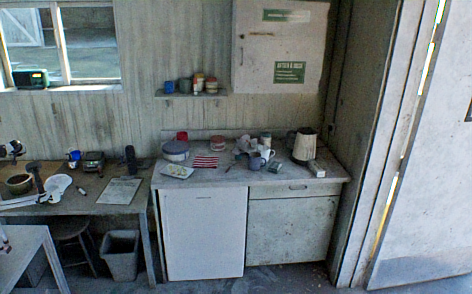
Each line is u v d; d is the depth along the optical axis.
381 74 1.555
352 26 1.875
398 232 1.927
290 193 2.001
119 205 1.811
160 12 1.941
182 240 2.002
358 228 1.943
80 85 2.195
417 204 1.845
